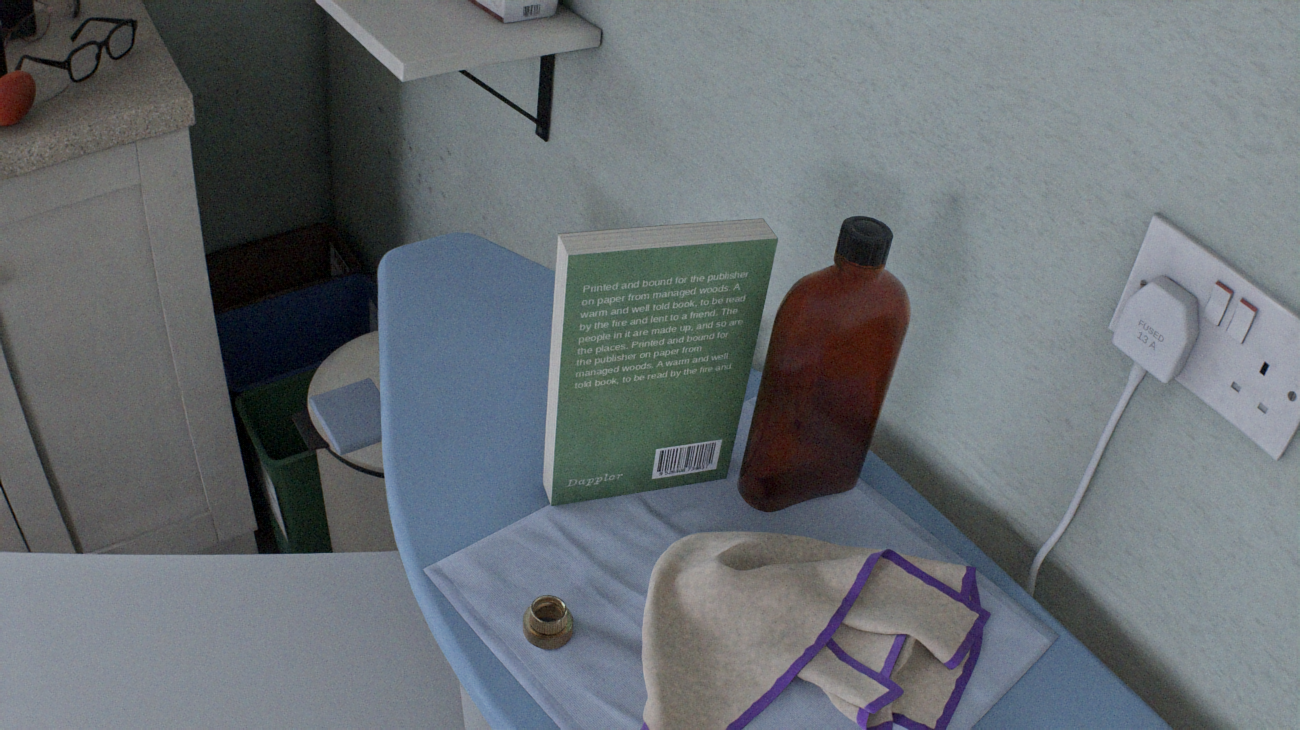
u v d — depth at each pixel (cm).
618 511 68.9
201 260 122.0
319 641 70.5
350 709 66.4
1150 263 57.2
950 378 75.7
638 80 98.0
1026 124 63.1
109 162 106.3
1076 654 62.6
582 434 65.3
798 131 81.7
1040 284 66.1
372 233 178.6
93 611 68.3
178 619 69.5
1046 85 60.8
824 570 65.1
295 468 143.6
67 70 103.3
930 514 71.9
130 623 68.3
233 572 74.0
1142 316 56.5
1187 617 61.8
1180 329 54.4
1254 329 52.0
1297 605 53.8
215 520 147.2
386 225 170.9
